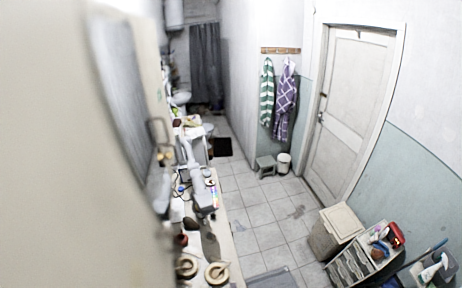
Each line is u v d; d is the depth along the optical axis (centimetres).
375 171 113.2
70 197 12.4
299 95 212.6
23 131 7.7
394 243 77.8
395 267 80.9
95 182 17.5
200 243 90.2
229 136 350.8
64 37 12.0
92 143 18.2
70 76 14.0
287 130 242.5
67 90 13.6
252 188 236.4
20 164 7.1
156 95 59.7
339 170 170.0
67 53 13.0
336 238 113.6
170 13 304.7
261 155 256.4
